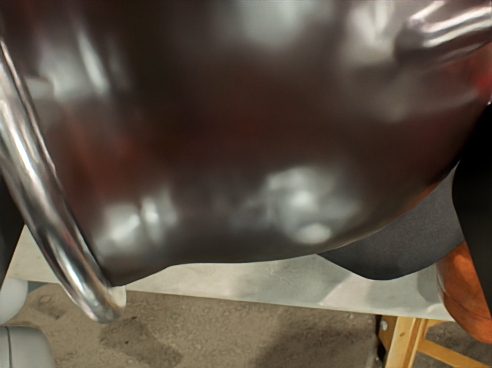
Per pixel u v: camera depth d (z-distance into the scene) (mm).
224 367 1704
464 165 113
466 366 1726
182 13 80
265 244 104
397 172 96
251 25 80
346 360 1901
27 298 1287
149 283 239
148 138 86
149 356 1558
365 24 81
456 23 84
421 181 102
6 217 90
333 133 87
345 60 82
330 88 83
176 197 93
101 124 84
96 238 93
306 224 99
